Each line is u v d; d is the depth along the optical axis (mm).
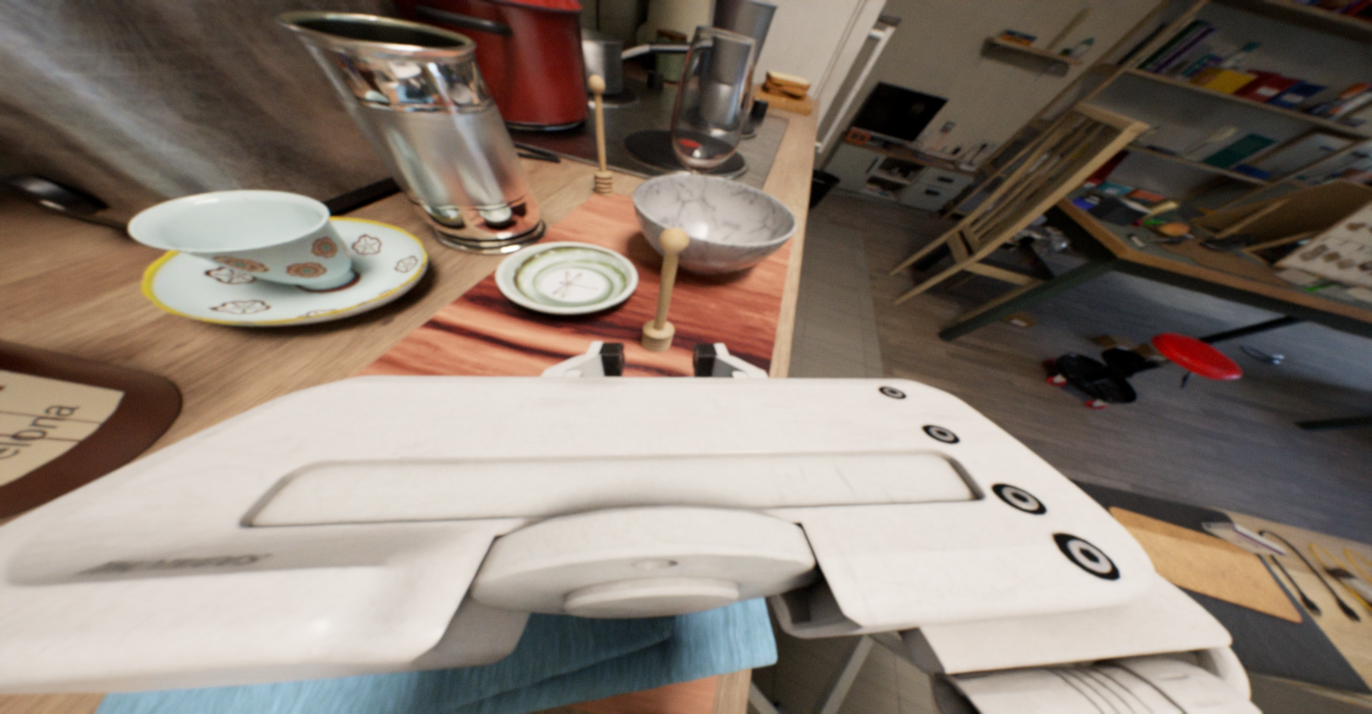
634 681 101
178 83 151
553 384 87
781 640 759
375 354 170
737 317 239
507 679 94
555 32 317
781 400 86
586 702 104
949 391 1409
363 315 184
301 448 61
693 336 218
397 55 132
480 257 233
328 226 158
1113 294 2390
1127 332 2044
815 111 789
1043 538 52
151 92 146
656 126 482
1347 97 1745
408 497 55
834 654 759
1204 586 589
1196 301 2584
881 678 746
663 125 491
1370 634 626
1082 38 1866
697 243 194
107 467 118
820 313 1613
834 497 60
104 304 162
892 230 2449
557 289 214
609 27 742
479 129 169
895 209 2753
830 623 52
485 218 208
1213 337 2097
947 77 2143
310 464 58
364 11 204
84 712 87
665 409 80
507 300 210
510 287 195
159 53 144
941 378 1455
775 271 289
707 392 88
